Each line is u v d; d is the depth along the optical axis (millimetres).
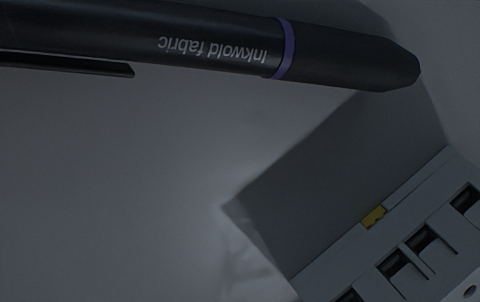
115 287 197
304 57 165
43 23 134
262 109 188
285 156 200
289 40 162
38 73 155
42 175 168
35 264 181
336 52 170
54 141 165
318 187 212
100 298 197
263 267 219
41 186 170
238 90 181
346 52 171
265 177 200
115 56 146
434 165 226
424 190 222
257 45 158
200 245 203
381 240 219
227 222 203
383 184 224
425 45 202
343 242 226
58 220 177
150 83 169
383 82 181
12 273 179
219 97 180
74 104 163
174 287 207
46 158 167
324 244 226
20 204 170
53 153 167
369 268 215
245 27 157
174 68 170
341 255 223
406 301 200
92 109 165
